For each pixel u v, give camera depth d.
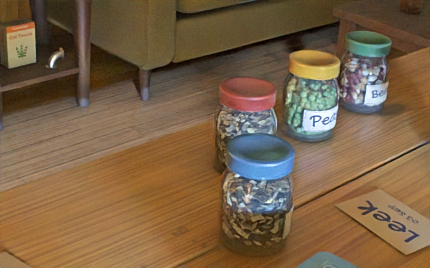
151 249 0.583
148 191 0.664
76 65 2.541
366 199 0.669
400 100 0.895
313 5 3.083
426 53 1.065
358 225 0.633
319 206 0.658
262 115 0.707
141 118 2.539
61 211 0.625
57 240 0.586
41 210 0.624
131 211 0.632
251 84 0.687
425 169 0.734
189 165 0.713
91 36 2.733
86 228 0.604
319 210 0.652
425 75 0.981
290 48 3.300
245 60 3.123
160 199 0.653
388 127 0.821
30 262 0.557
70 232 0.597
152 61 2.546
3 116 2.486
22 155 2.244
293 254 0.588
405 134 0.807
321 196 0.680
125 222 0.616
